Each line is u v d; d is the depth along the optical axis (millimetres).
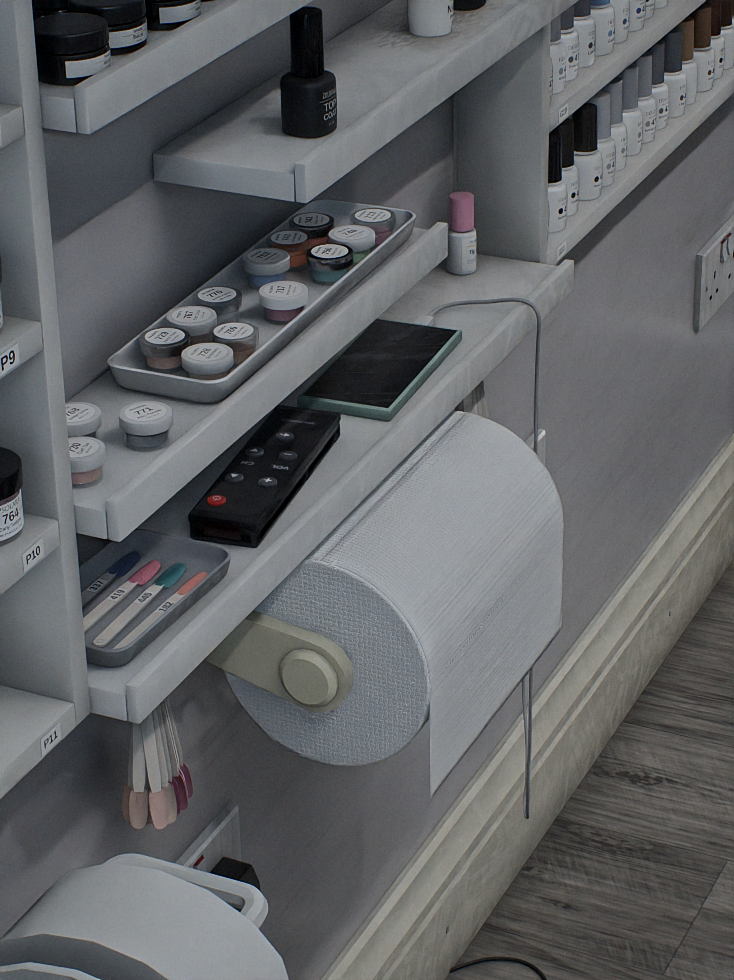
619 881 2352
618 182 2100
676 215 2515
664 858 2384
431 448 1739
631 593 2578
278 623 1621
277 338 1497
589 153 2047
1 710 1376
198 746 1713
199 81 1540
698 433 2740
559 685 2410
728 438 2862
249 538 1532
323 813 1943
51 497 1324
